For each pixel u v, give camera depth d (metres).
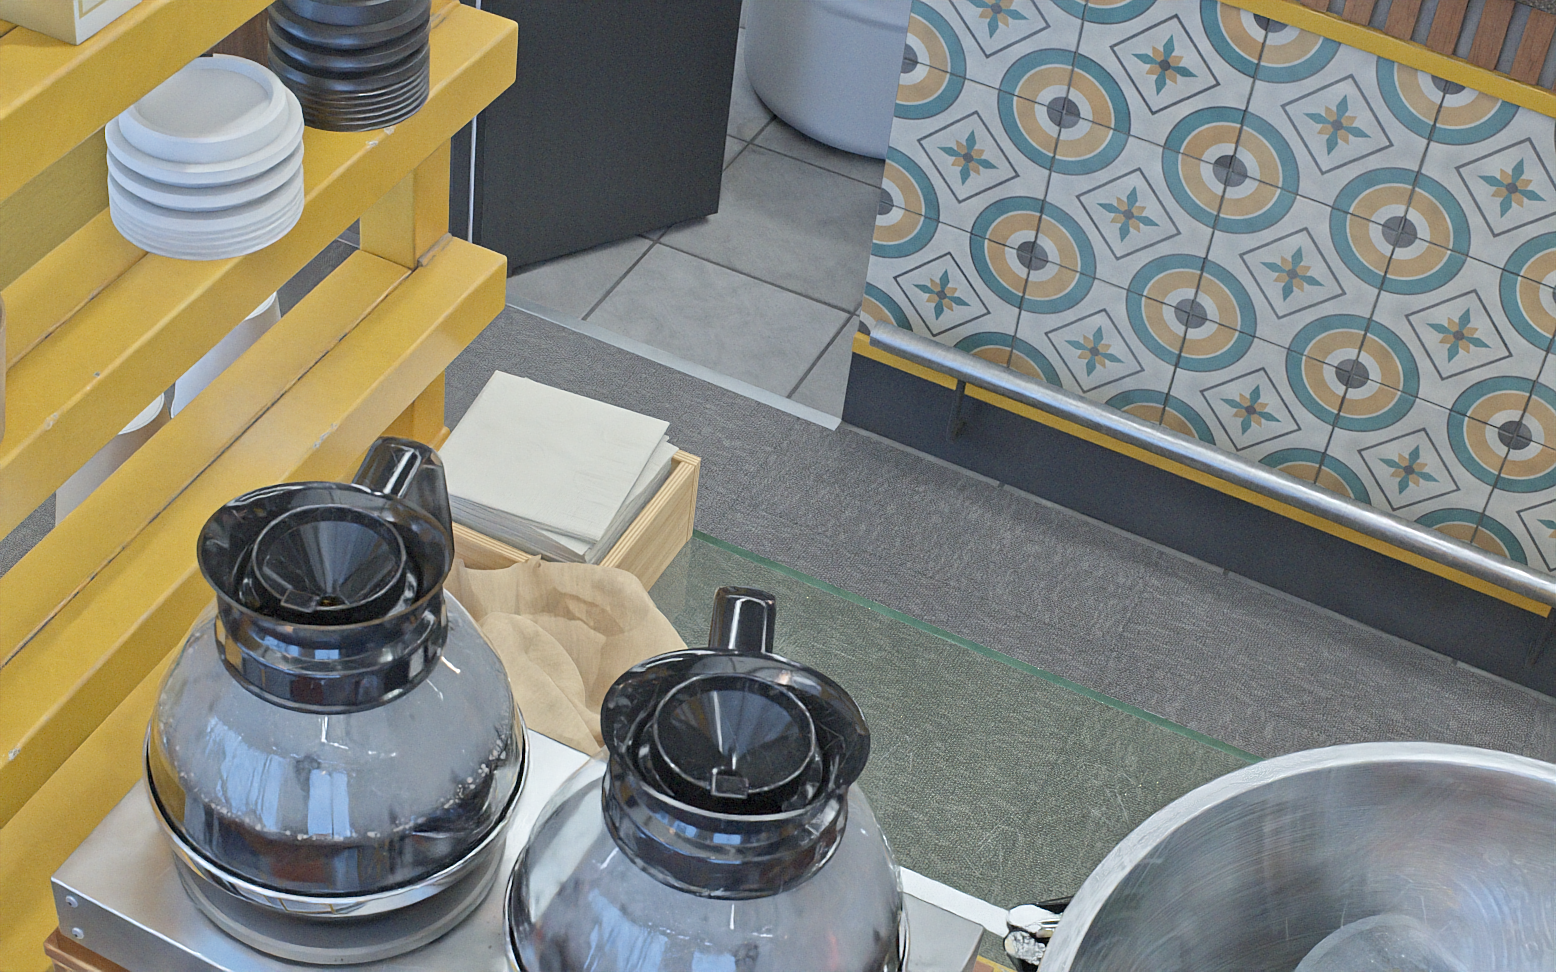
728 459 2.864
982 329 2.764
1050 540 2.818
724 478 2.836
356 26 1.106
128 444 1.246
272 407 1.218
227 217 1.036
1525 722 2.667
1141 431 2.667
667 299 3.101
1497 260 2.404
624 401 2.926
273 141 1.038
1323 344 2.564
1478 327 2.462
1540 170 2.321
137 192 1.028
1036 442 2.825
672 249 3.190
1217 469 2.646
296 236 1.095
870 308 2.819
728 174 3.345
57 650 1.067
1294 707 2.645
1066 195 2.600
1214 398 2.674
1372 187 2.421
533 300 3.065
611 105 3.000
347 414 1.222
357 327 1.277
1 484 0.932
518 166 2.977
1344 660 2.714
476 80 1.216
